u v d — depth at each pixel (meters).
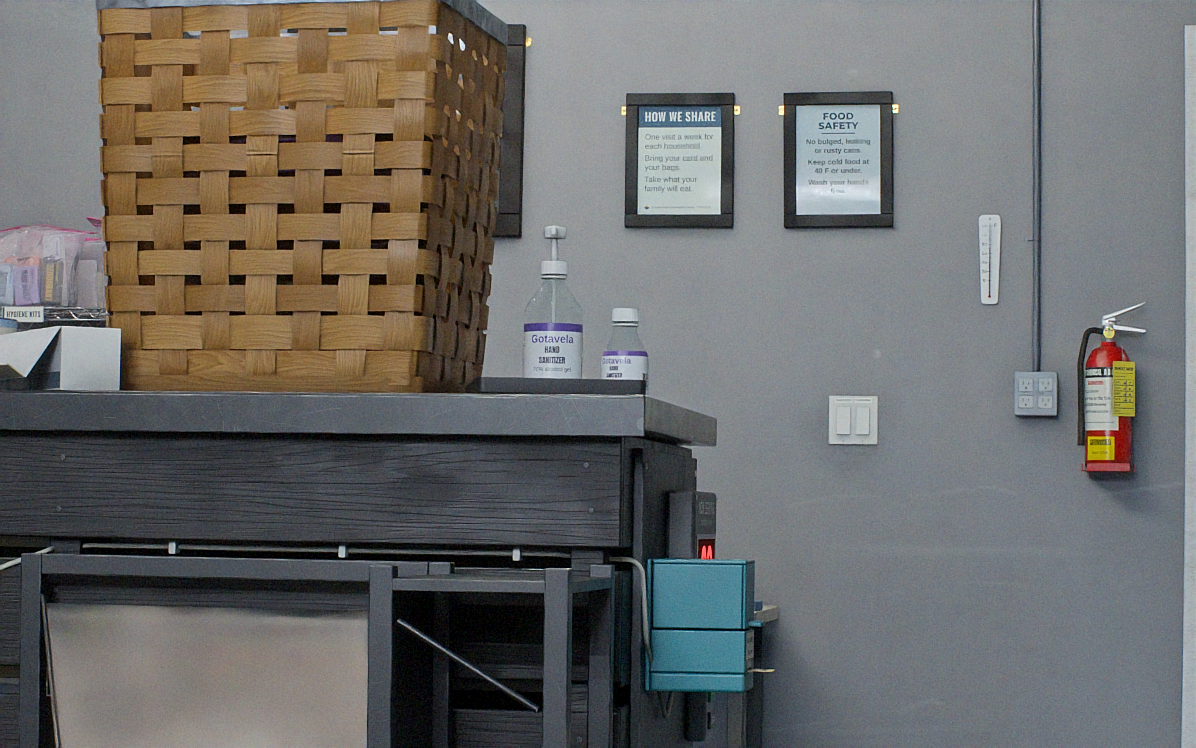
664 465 3.583
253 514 3.380
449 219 3.518
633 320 3.717
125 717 3.167
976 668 7.004
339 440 3.369
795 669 7.070
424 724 3.230
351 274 3.435
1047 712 6.971
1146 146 7.010
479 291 3.679
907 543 7.046
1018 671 6.988
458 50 3.513
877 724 7.032
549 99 7.242
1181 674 6.927
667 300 7.169
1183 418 6.961
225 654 3.247
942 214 7.078
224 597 3.379
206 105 3.471
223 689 3.195
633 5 7.223
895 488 7.058
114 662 3.250
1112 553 6.969
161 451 3.401
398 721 3.102
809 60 7.148
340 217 3.435
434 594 3.279
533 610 3.322
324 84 3.442
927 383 7.060
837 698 7.051
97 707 3.185
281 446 3.379
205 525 3.388
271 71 3.456
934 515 7.040
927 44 7.106
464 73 3.548
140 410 3.372
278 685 3.194
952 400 7.049
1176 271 6.983
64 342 3.393
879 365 7.081
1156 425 6.970
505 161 7.216
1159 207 6.998
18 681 3.526
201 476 3.392
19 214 7.439
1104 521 6.976
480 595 3.333
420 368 3.433
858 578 7.060
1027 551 7.001
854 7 7.139
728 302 7.146
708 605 3.413
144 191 3.483
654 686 3.417
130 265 3.484
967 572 7.020
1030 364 7.025
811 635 7.069
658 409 3.394
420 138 3.423
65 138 7.431
